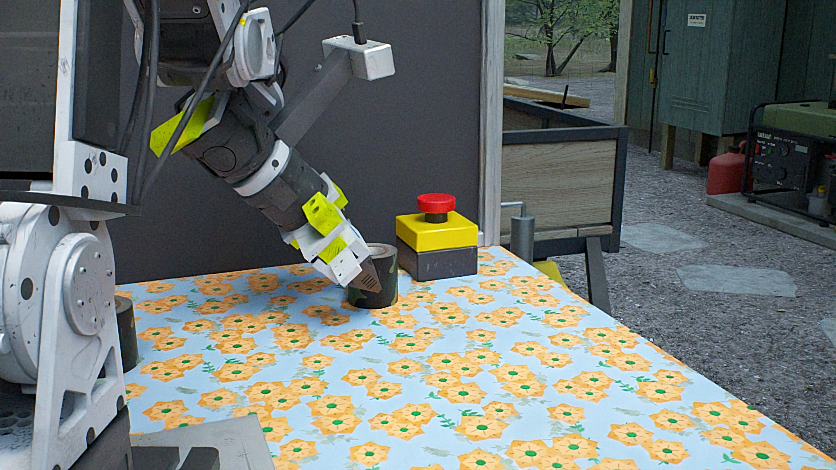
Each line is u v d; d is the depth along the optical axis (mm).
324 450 519
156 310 752
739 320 2823
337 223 651
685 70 4883
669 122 5081
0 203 331
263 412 567
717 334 2708
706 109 4738
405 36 854
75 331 342
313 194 682
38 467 320
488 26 863
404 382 610
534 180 2344
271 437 535
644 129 5984
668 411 565
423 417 559
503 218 2342
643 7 5846
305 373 625
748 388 2337
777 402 2257
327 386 604
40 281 327
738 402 577
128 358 628
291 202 662
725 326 2773
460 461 506
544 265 3141
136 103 484
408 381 611
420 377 618
